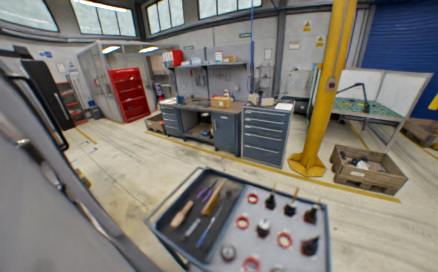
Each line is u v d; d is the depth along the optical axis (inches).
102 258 10.25
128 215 57.61
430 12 88.67
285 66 163.18
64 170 14.75
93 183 74.49
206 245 21.96
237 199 30.58
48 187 11.20
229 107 91.33
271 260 19.09
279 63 161.06
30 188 7.85
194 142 118.45
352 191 64.56
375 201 57.29
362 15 109.29
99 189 70.58
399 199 55.86
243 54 88.69
